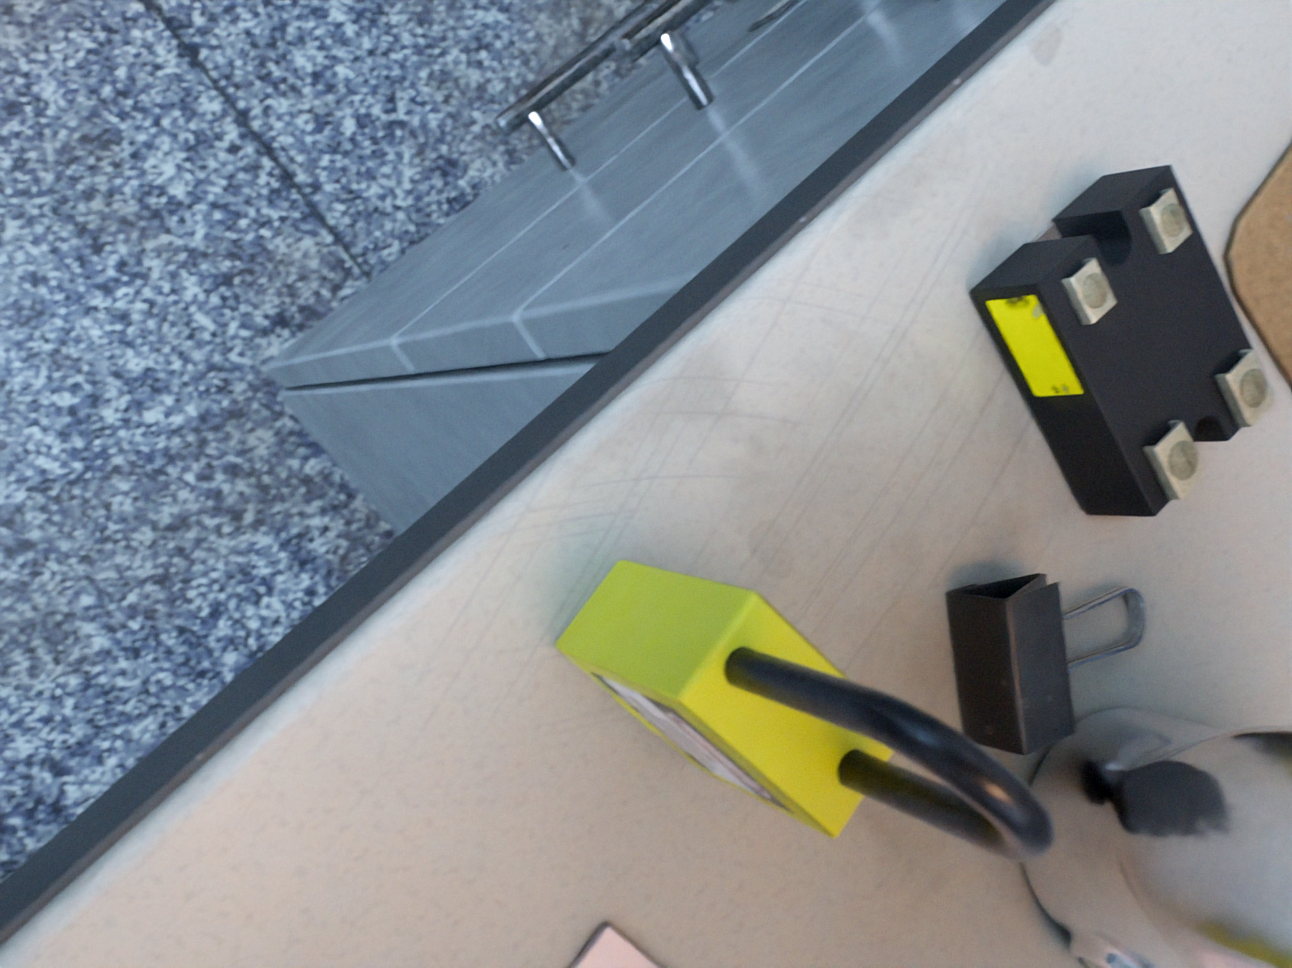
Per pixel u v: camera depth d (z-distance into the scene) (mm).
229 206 898
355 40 932
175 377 889
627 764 227
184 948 193
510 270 500
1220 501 294
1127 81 272
